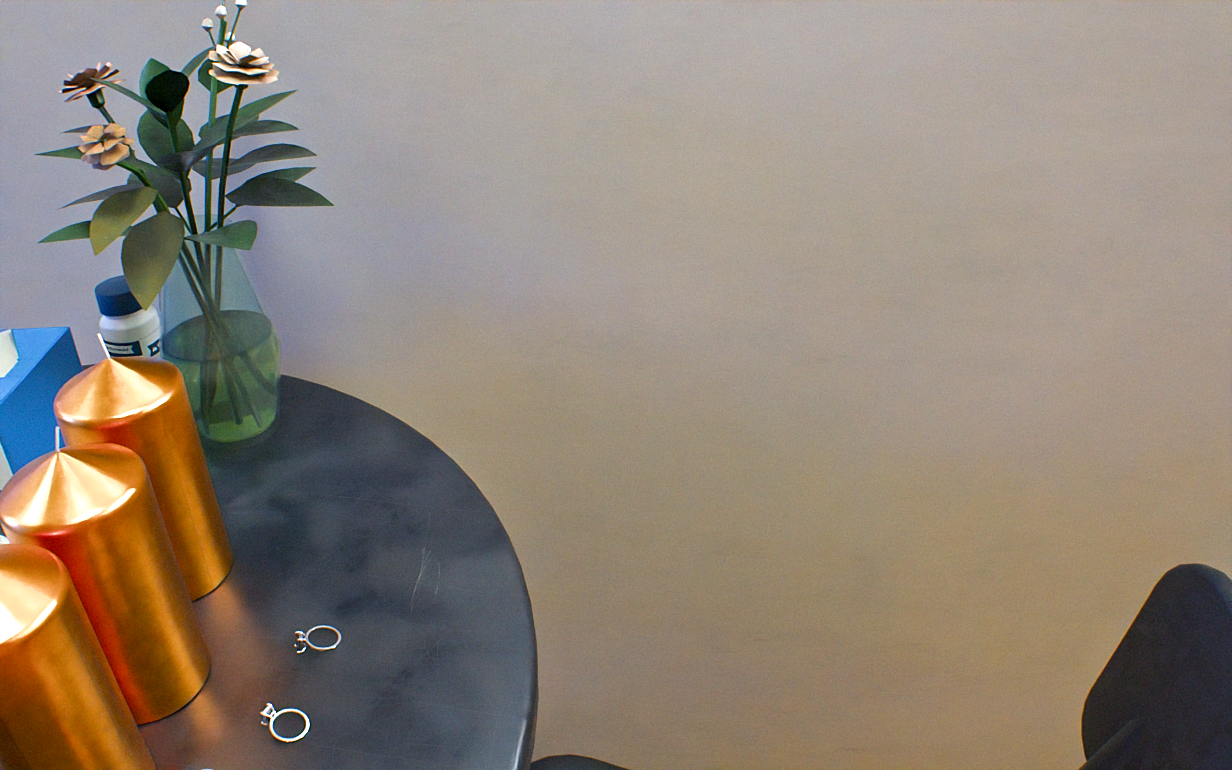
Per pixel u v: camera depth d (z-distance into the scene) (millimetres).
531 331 774
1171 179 677
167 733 445
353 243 740
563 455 837
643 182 703
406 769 433
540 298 758
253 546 570
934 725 1006
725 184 701
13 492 395
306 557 563
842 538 871
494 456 841
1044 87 649
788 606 919
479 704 468
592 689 995
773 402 798
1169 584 523
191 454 501
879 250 722
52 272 765
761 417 806
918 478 832
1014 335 753
